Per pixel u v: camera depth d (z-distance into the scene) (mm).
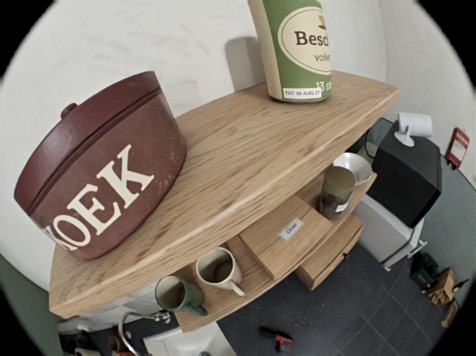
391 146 417
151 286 486
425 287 555
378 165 472
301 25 98
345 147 132
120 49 144
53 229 52
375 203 547
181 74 227
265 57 154
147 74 86
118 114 68
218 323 579
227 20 194
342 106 153
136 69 181
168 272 92
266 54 148
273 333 477
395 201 441
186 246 86
